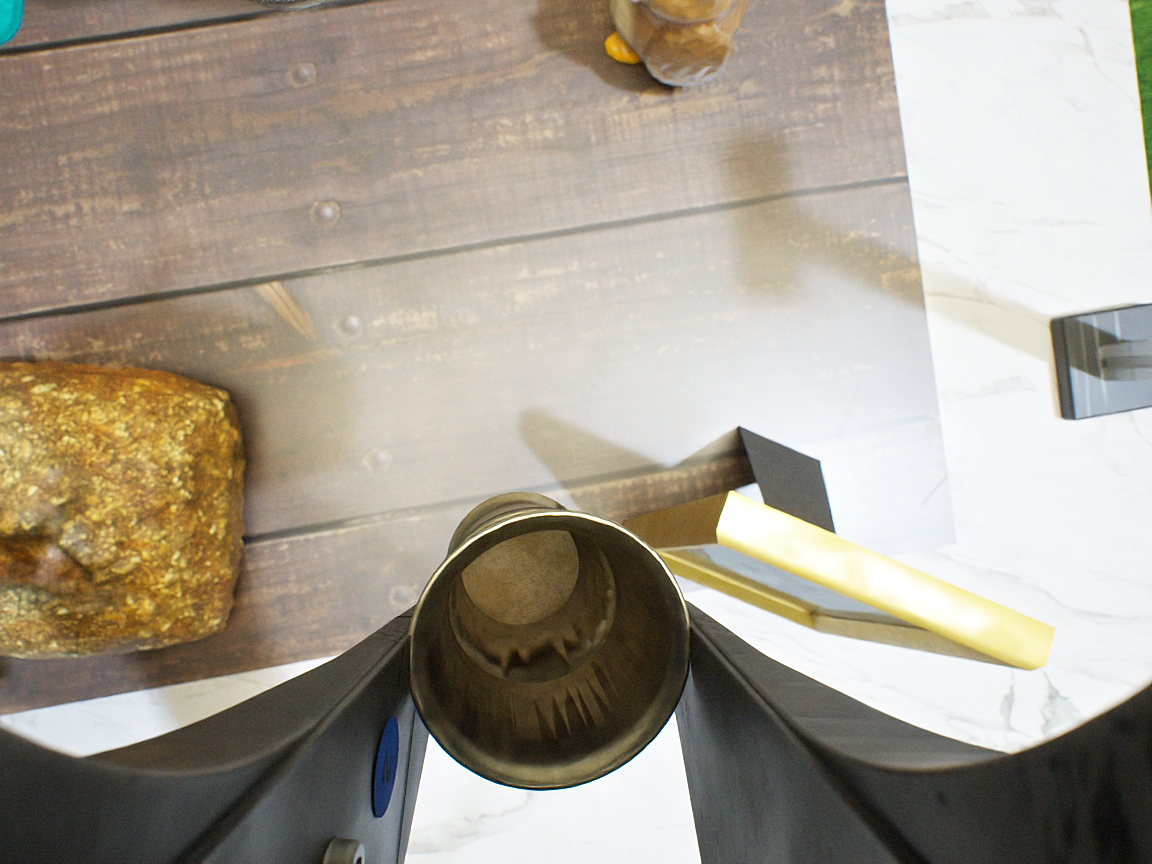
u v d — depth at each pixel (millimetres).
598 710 133
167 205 423
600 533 120
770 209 446
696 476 453
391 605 445
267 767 67
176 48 418
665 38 369
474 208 434
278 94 423
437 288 435
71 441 353
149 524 364
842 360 454
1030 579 472
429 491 442
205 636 407
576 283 441
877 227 451
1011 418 465
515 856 460
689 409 450
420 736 125
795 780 75
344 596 443
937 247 455
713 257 445
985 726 476
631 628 140
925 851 53
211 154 422
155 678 438
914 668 470
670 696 123
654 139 439
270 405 433
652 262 443
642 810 464
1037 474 468
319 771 77
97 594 363
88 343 424
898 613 280
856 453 458
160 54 417
